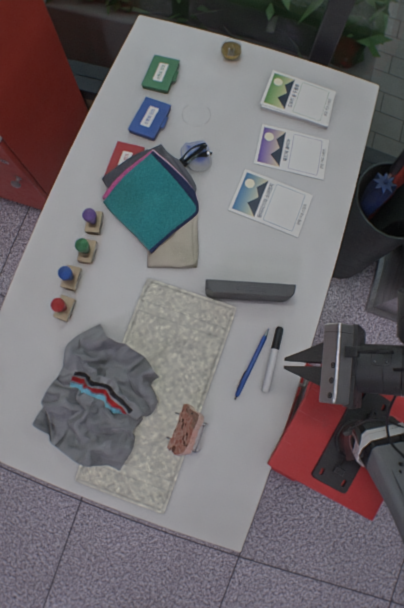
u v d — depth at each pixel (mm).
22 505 1451
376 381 475
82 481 751
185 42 908
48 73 1133
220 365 788
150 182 812
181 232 825
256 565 1411
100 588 1400
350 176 849
